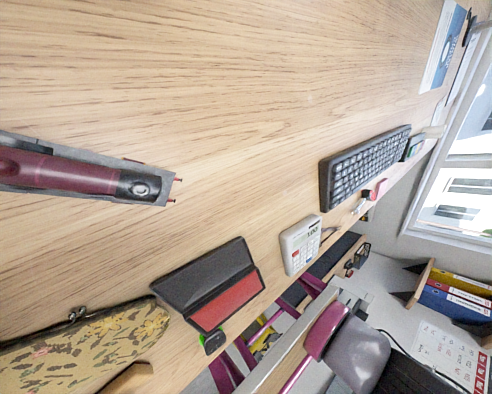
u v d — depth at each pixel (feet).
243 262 0.697
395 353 1.053
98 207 0.343
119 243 0.391
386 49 0.837
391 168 1.719
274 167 0.628
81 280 0.369
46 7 0.232
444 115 2.631
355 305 3.659
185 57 0.347
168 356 0.626
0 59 0.224
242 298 0.726
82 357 0.402
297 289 4.269
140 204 0.353
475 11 1.635
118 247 0.392
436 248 4.514
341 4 0.557
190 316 0.554
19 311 0.323
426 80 1.404
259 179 0.601
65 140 0.284
